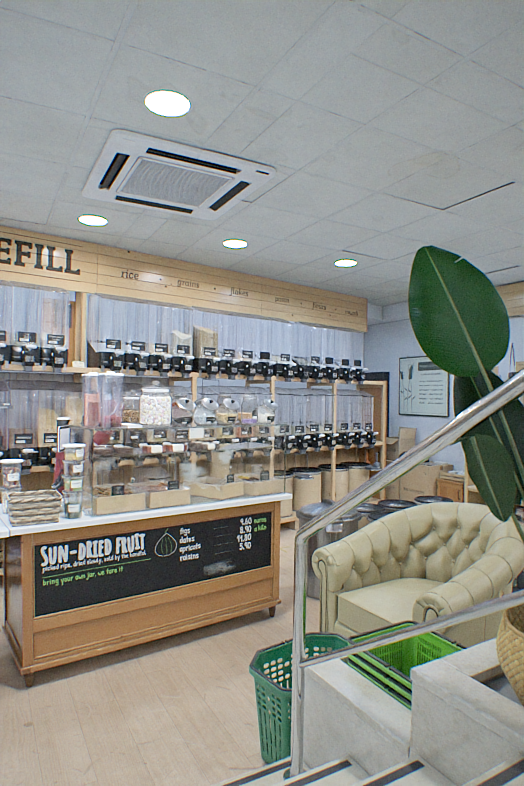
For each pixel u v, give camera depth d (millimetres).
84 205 3530
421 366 6893
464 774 1162
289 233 4126
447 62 1940
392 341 7424
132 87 2144
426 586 2675
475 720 1139
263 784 1640
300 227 3974
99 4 1656
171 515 2924
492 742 1100
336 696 1600
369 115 2348
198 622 3018
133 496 2802
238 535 3214
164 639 3038
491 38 1790
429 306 1302
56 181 3123
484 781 957
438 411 6621
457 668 1321
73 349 4483
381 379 7452
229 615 3142
